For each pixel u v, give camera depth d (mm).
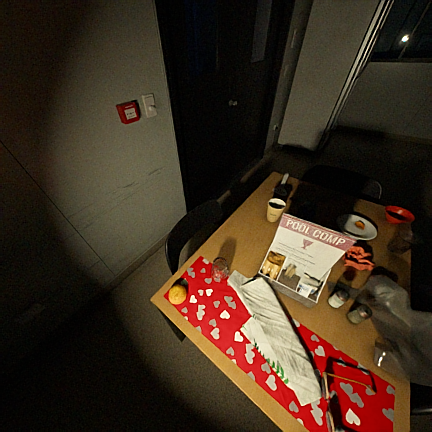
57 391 1072
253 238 916
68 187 921
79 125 848
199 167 1865
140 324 1309
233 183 2524
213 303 697
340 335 608
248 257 838
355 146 3197
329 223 967
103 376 1112
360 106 3348
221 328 636
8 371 1080
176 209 1736
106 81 859
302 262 701
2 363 1034
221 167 2229
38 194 835
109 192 1111
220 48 1414
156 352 1188
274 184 1241
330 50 2167
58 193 897
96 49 781
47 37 660
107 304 1420
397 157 2866
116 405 1021
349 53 2089
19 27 603
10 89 643
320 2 2006
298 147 3015
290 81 2624
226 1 1280
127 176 1163
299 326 631
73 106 801
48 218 909
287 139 3049
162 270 1612
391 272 759
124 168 1123
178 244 963
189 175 1789
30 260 924
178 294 692
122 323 1319
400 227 929
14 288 920
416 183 2368
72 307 1256
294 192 1169
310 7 2155
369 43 2255
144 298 1442
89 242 1147
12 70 629
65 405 1029
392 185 2358
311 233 596
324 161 2866
